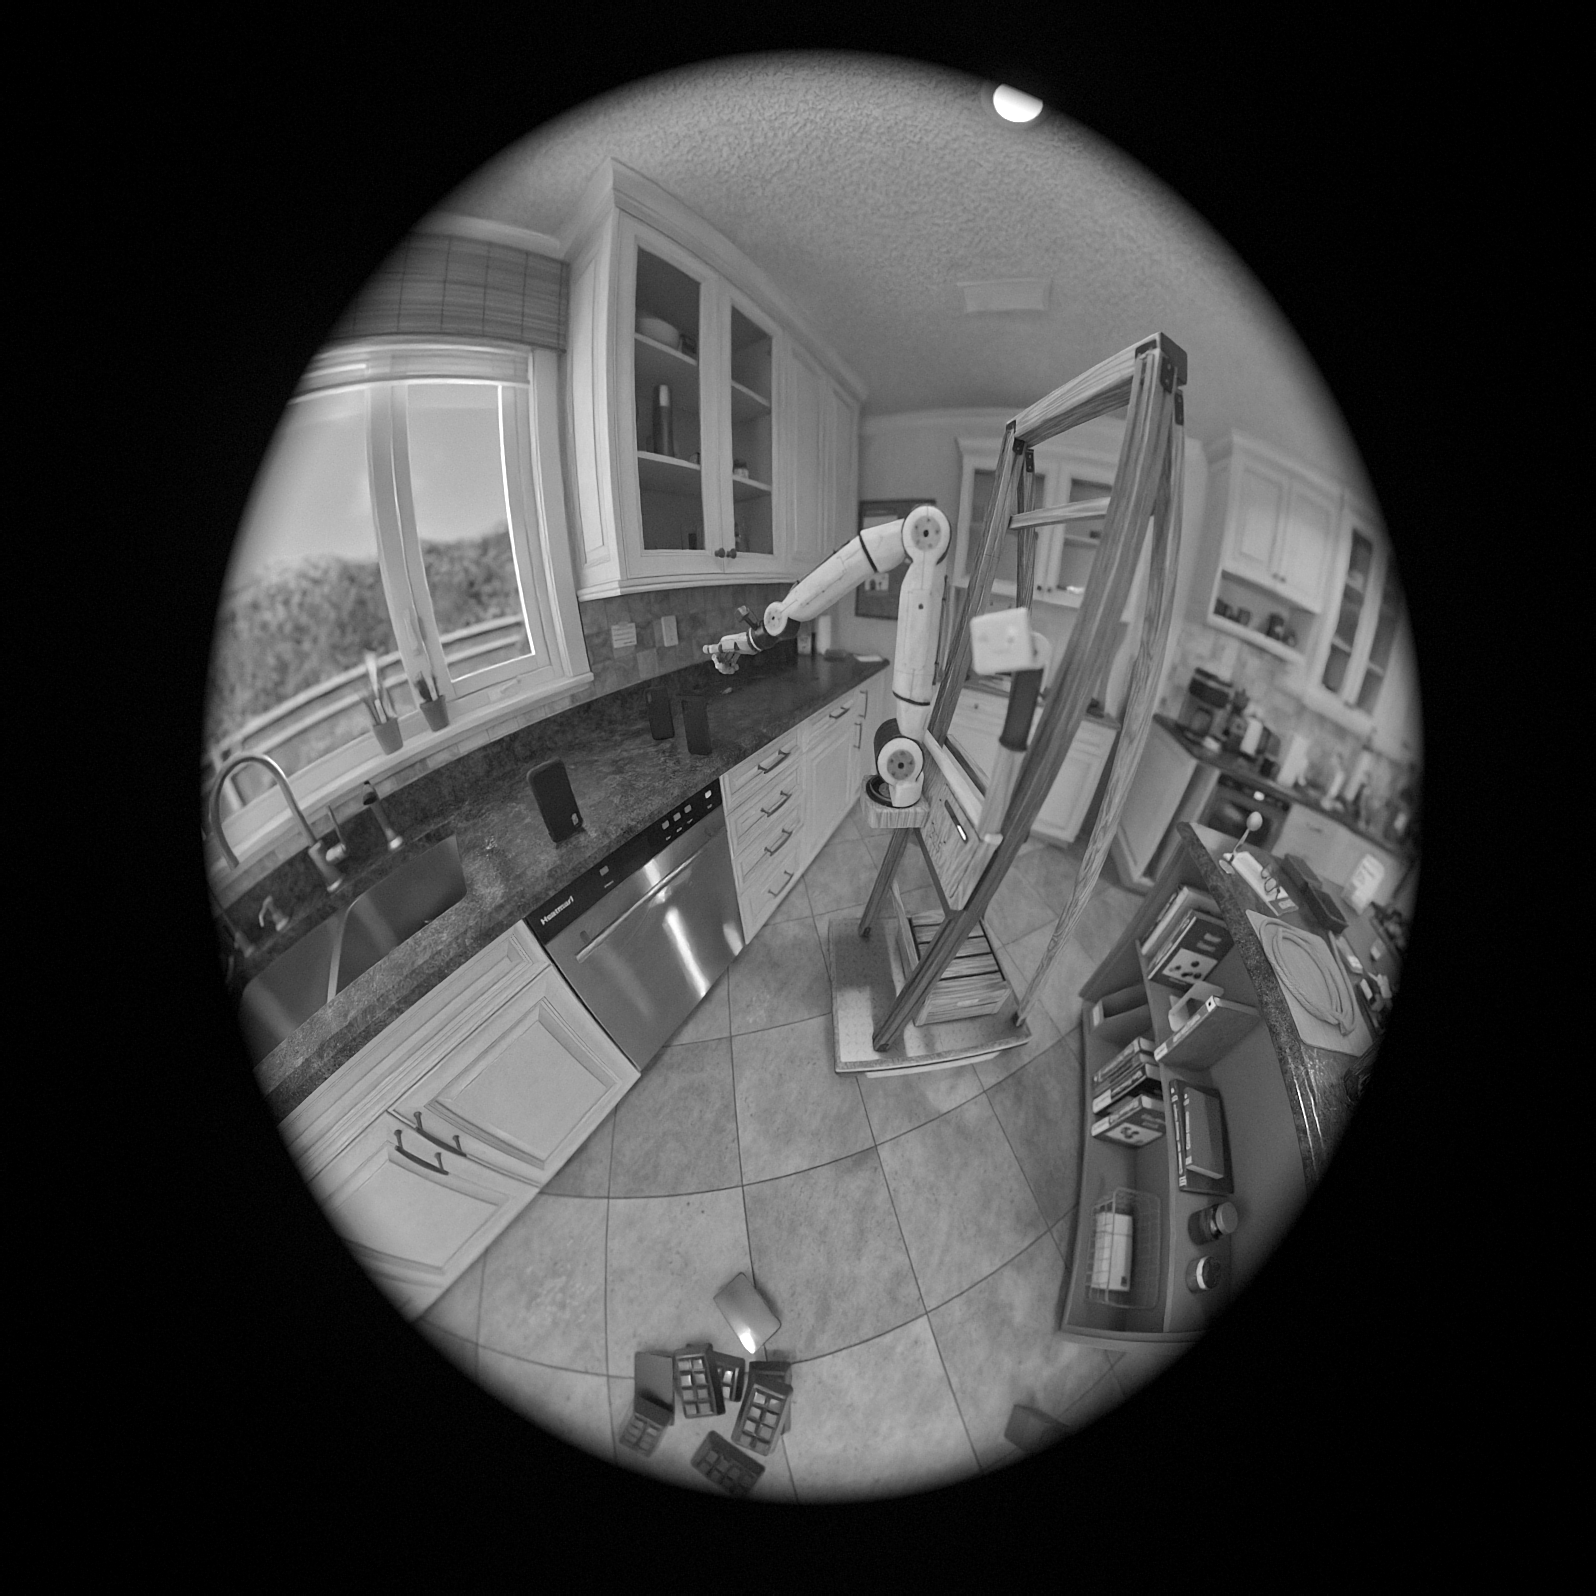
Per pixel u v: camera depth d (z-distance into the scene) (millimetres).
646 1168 698
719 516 992
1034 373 1011
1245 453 605
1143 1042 617
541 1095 541
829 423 1356
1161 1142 466
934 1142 792
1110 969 907
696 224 443
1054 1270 417
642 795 749
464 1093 371
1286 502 539
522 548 761
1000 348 926
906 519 537
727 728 1088
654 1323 366
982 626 389
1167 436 230
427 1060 314
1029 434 516
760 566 1247
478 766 743
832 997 1076
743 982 1274
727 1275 502
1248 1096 276
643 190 291
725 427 888
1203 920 547
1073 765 1675
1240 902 403
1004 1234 540
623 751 944
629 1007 785
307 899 291
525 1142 491
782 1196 686
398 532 427
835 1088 953
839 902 1642
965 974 968
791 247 579
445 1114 327
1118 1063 671
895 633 2437
